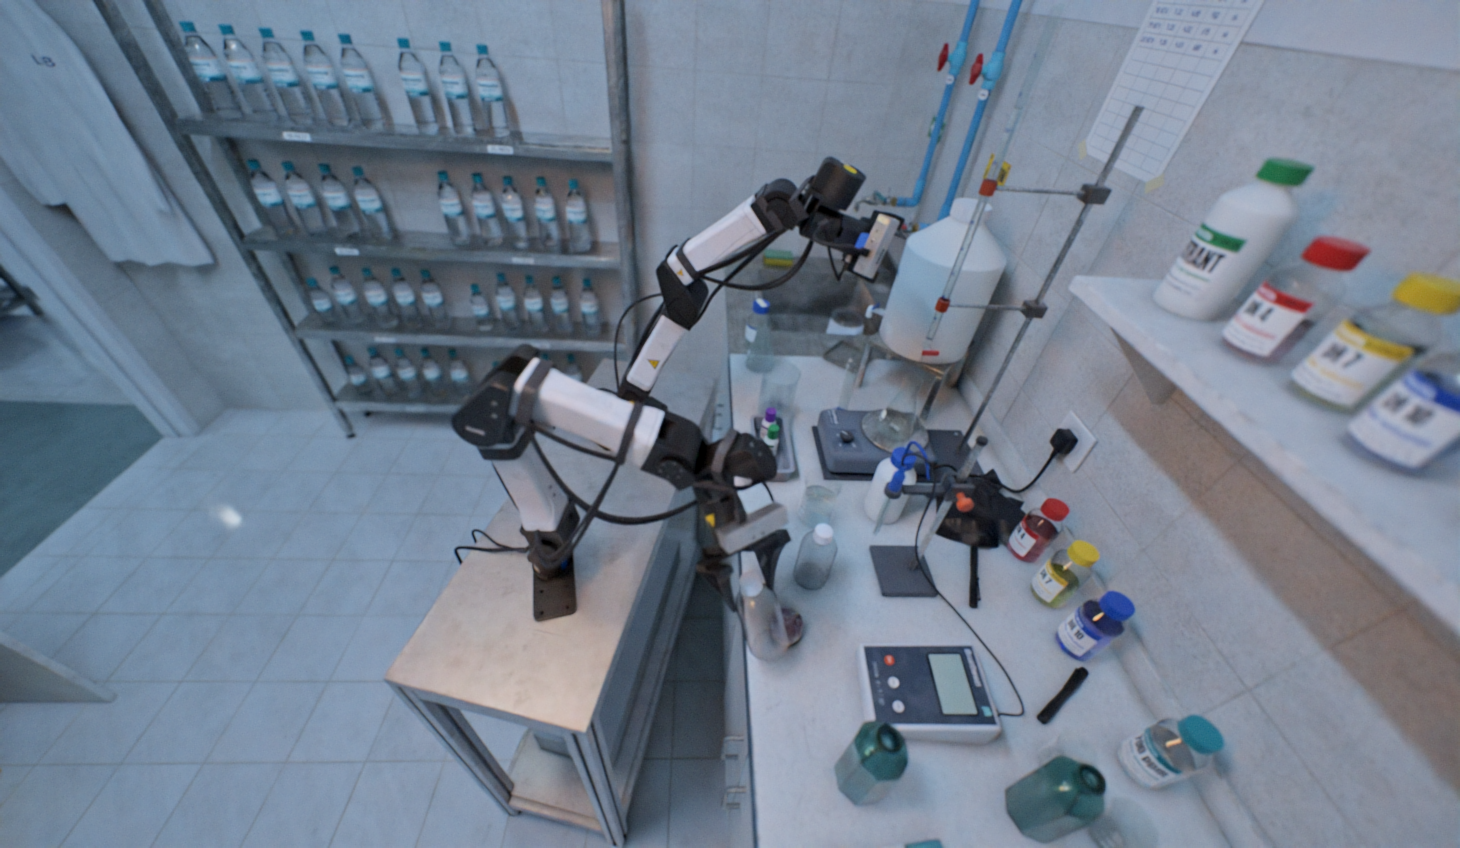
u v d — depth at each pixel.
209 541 1.845
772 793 0.662
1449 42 0.494
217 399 2.315
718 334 2.174
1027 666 0.810
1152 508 0.792
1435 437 0.403
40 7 1.418
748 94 1.599
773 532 0.681
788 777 0.676
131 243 1.770
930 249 1.065
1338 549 0.564
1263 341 0.535
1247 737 0.649
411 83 1.458
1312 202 0.599
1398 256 0.524
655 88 1.582
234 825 1.265
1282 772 0.610
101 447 2.138
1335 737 0.561
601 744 0.839
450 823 1.296
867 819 0.648
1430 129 0.504
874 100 1.619
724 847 1.296
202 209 1.783
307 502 2.000
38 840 1.221
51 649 1.539
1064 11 1.025
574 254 1.783
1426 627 0.495
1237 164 0.684
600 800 1.013
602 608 0.867
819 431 1.150
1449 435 0.398
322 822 1.281
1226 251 0.571
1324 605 0.575
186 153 1.508
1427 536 0.378
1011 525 0.978
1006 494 1.088
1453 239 0.486
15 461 2.054
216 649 1.571
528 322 2.076
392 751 1.403
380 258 1.916
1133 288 0.678
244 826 1.265
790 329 1.900
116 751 1.362
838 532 0.983
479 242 1.805
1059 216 1.018
